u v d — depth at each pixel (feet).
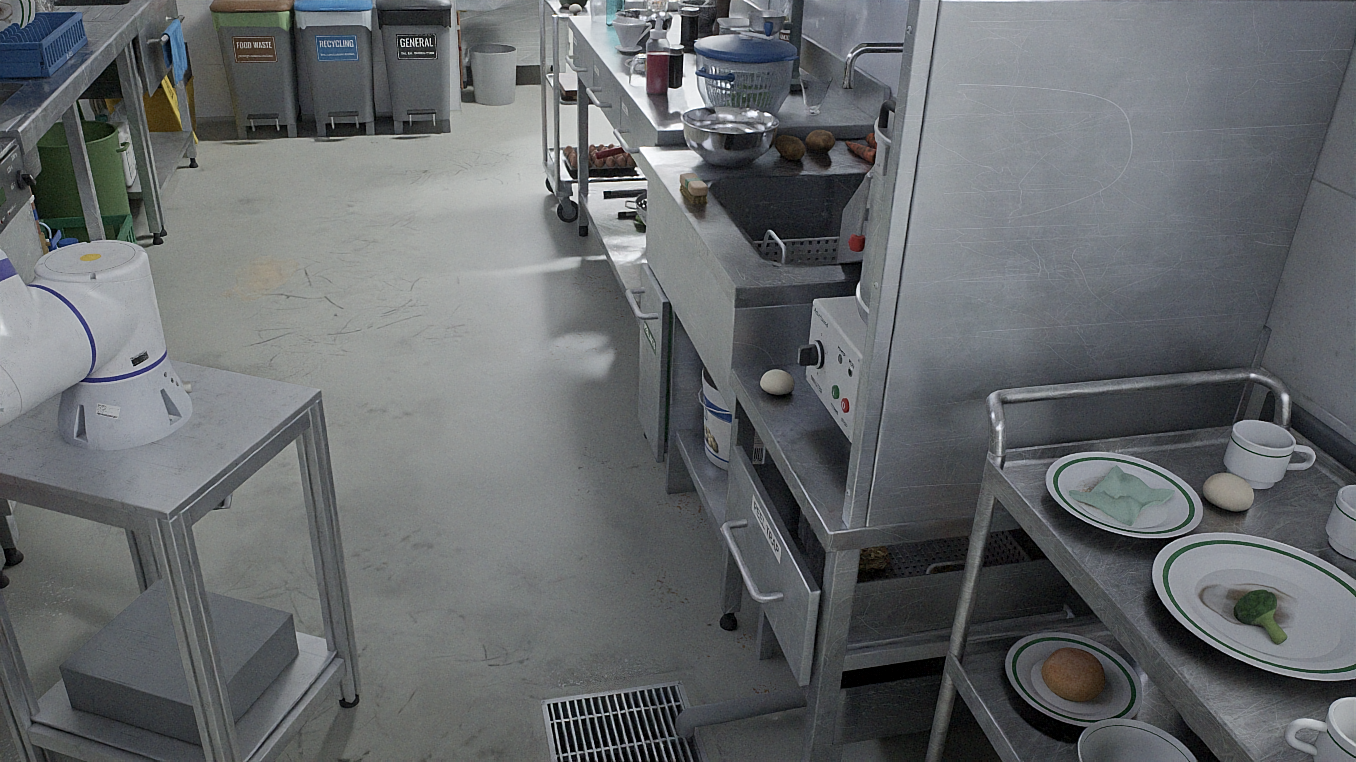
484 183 16.839
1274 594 4.253
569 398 11.086
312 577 8.481
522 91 21.873
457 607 8.240
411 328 12.351
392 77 18.411
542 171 17.454
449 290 13.298
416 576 8.539
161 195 14.384
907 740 7.241
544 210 15.880
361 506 9.327
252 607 6.917
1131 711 5.201
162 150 15.826
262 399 6.135
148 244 14.235
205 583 8.369
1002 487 4.856
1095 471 4.974
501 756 7.004
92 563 8.527
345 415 10.635
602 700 7.519
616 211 14.045
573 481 9.778
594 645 7.939
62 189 12.685
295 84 18.573
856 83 10.263
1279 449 4.815
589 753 7.079
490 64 20.410
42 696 6.670
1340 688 3.837
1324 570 4.328
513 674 7.651
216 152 17.736
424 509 9.322
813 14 11.377
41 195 12.759
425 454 10.076
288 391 6.224
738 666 7.803
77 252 5.514
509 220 15.471
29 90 10.190
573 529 9.152
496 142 18.752
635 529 9.184
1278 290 5.490
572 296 13.274
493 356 11.827
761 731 7.272
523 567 8.687
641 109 9.954
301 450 6.344
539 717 7.312
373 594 8.332
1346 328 5.097
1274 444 5.023
